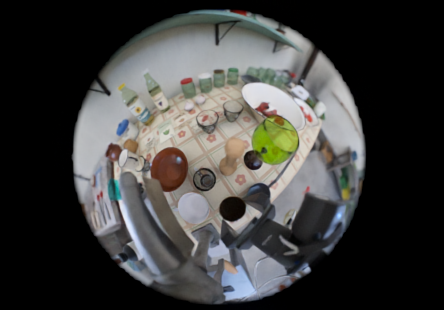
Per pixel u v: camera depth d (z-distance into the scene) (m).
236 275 0.161
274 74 0.523
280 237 0.076
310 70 0.548
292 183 0.995
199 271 0.058
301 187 0.961
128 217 0.060
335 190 0.814
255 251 0.702
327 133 0.955
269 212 0.121
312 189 0.926
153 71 0.255
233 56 0.388
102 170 0.278
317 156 1.116
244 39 0.253
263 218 0.118
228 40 0.252
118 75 0.122
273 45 0.296
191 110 0.403
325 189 0.881
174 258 0.056
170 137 0.349
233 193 0.278
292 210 0.853
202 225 0.242
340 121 0.527
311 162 1.083
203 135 0.351
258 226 0.111
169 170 0.297
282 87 0.531
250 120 0.375
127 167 0.255
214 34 0.193
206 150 0.329
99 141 0.244
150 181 0.107
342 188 0.560
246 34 0.209
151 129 0.375
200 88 0.477
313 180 0.975
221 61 0.404
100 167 0.273
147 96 0.356
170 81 0.375
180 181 0.272
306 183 0.973
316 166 1.052
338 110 0.477
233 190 0.281
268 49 0.347
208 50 0.294
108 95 0.147
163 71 0.292
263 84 0.354
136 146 0.334
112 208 0.214
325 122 0.905
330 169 0.876
